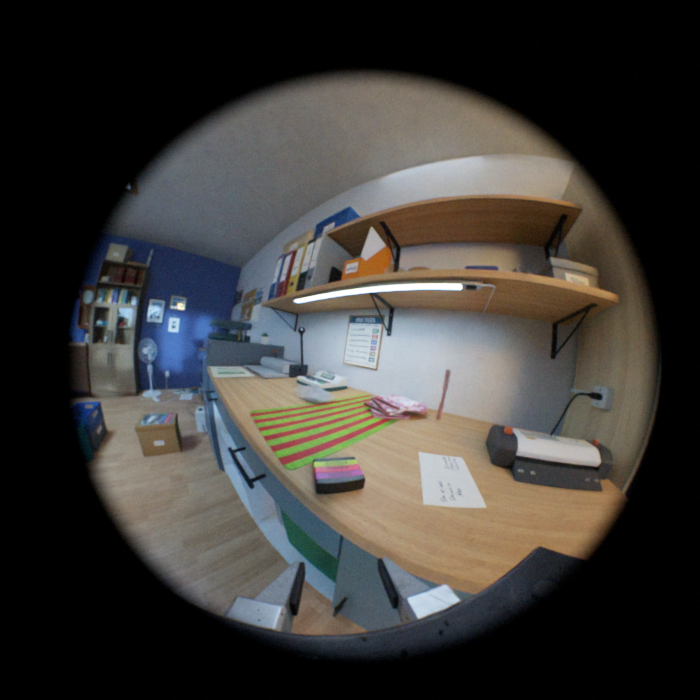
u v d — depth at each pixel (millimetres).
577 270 179
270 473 263
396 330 769
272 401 483
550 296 257
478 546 94
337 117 307
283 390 625
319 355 1056
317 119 307
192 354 2046
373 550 115
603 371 181
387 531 131
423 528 133
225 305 2437
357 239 720
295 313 1175
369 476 232
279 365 866
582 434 226
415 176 651
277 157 555
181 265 1502
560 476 145
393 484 216
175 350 1757
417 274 415
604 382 173
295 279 742
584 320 268
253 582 247
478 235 489
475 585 52
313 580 319
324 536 181
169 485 475
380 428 420
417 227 560
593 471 102
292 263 826
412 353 726
